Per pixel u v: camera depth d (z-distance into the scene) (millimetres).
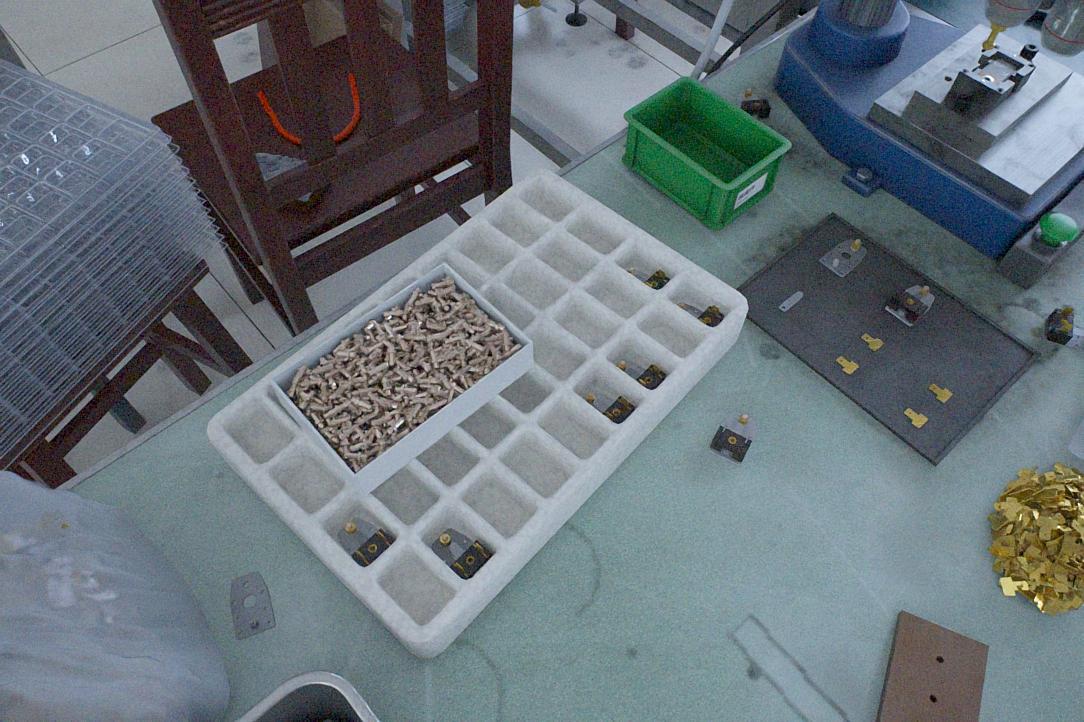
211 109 828
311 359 566
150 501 581
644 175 752
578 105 1950
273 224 1010
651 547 564
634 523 574
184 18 738
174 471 594
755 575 553
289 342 657
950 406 625
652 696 510
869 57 761
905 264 701
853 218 736
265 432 596
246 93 1284
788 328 665
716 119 750
